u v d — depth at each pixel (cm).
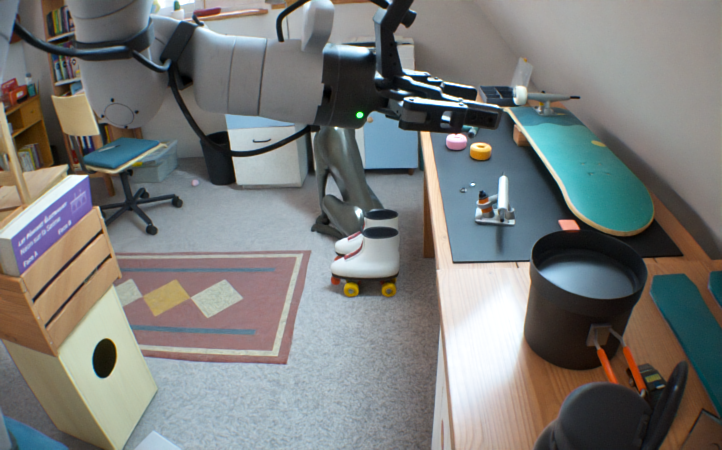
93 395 112.8
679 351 53.2
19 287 85.5
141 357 137.7
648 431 21.9
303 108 39.1
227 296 191.8
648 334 56.9
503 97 165.8
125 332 130.0
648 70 73.5
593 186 91.2
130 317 180.4
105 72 32.0
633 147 128.7
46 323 99.2
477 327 61.6
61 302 99.5
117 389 124.3
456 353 57.7
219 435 132.2
